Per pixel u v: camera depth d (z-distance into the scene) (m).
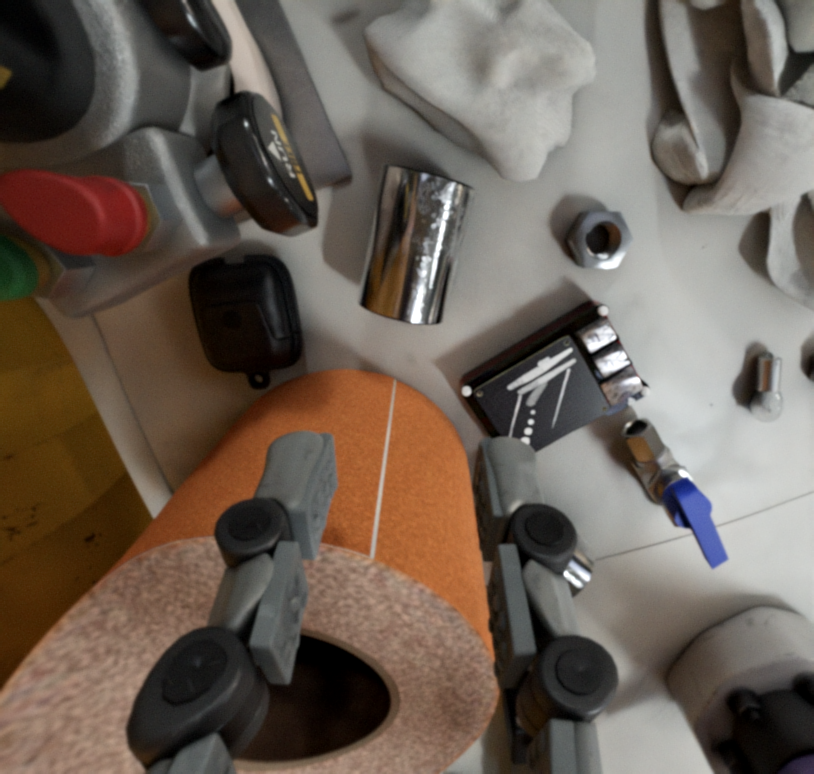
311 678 0.203
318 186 0.240
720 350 0.291
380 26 0.191
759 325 0.287
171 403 0.275
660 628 0.370
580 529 0.328
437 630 0.149
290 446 0.096
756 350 0.293
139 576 0.135
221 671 0.058
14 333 0.327
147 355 0.265
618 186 0.254
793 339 0.292
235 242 0.162
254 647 0.064
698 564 0.349
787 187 0.213
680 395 0.299
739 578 0.360
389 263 0.215
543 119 0.216
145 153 0.127
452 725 0.168
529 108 0.208
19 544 0.337
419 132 0.238
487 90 0.198
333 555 0.136
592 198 0.255
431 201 0.206
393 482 0.180
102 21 0.118
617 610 0.357
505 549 0.082
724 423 0.309
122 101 0.123
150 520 0.427
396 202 0.207
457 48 0.189
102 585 0.135
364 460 0.183
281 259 0.253
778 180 0.211
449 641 0.151
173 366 0.268
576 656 0.066
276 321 0.241
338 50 0.221
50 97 0.116
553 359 0.259
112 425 0.277
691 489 0.244
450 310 0.270
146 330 0.260
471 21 0.182
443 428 0.266
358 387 0.251
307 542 0.090
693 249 0.268
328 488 0.103
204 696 0.056
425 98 0.199
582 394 0.267
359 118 0.234
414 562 0.148
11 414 0.329
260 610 0.068
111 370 0.265
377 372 0.279
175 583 0.137
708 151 0.227
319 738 0.175
